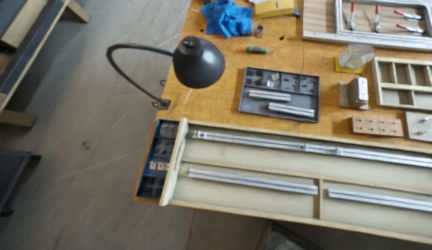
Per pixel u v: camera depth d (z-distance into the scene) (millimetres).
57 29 2083
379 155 766
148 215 1495
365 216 715
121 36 2062
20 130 1715
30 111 1773
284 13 1004
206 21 1032
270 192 739
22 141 1683
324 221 683
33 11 1654
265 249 1140
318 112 844
